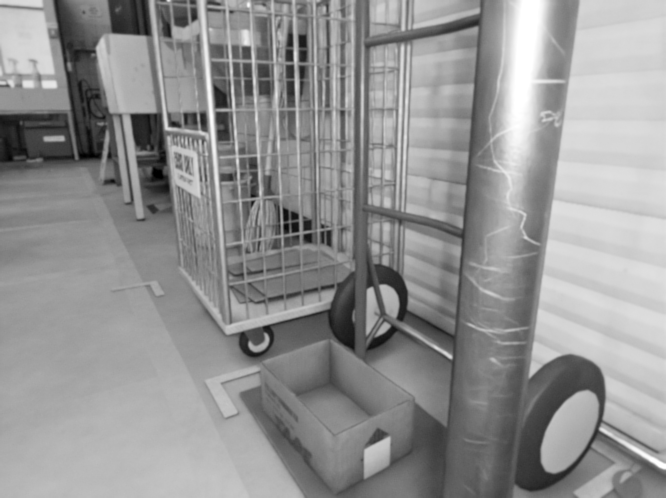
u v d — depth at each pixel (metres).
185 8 1.844
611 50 0.700
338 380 0.855
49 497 0.640
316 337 1.084
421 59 1.067
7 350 1.040
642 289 0.706
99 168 4.467
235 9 0.744
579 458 0.646
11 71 5.143
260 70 1.600
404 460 0.690
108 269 1.572
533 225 0.164
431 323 1.136
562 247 0.817
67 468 0.692
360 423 0.623
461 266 0.187
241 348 0.976
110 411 0.823
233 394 0.869
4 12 5.069
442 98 1.022
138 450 0.727
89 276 1.507
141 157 2.817
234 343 1.061
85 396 0.867
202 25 0.722
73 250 1.796
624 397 0.757
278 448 0.718
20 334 1.115
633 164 0.702
